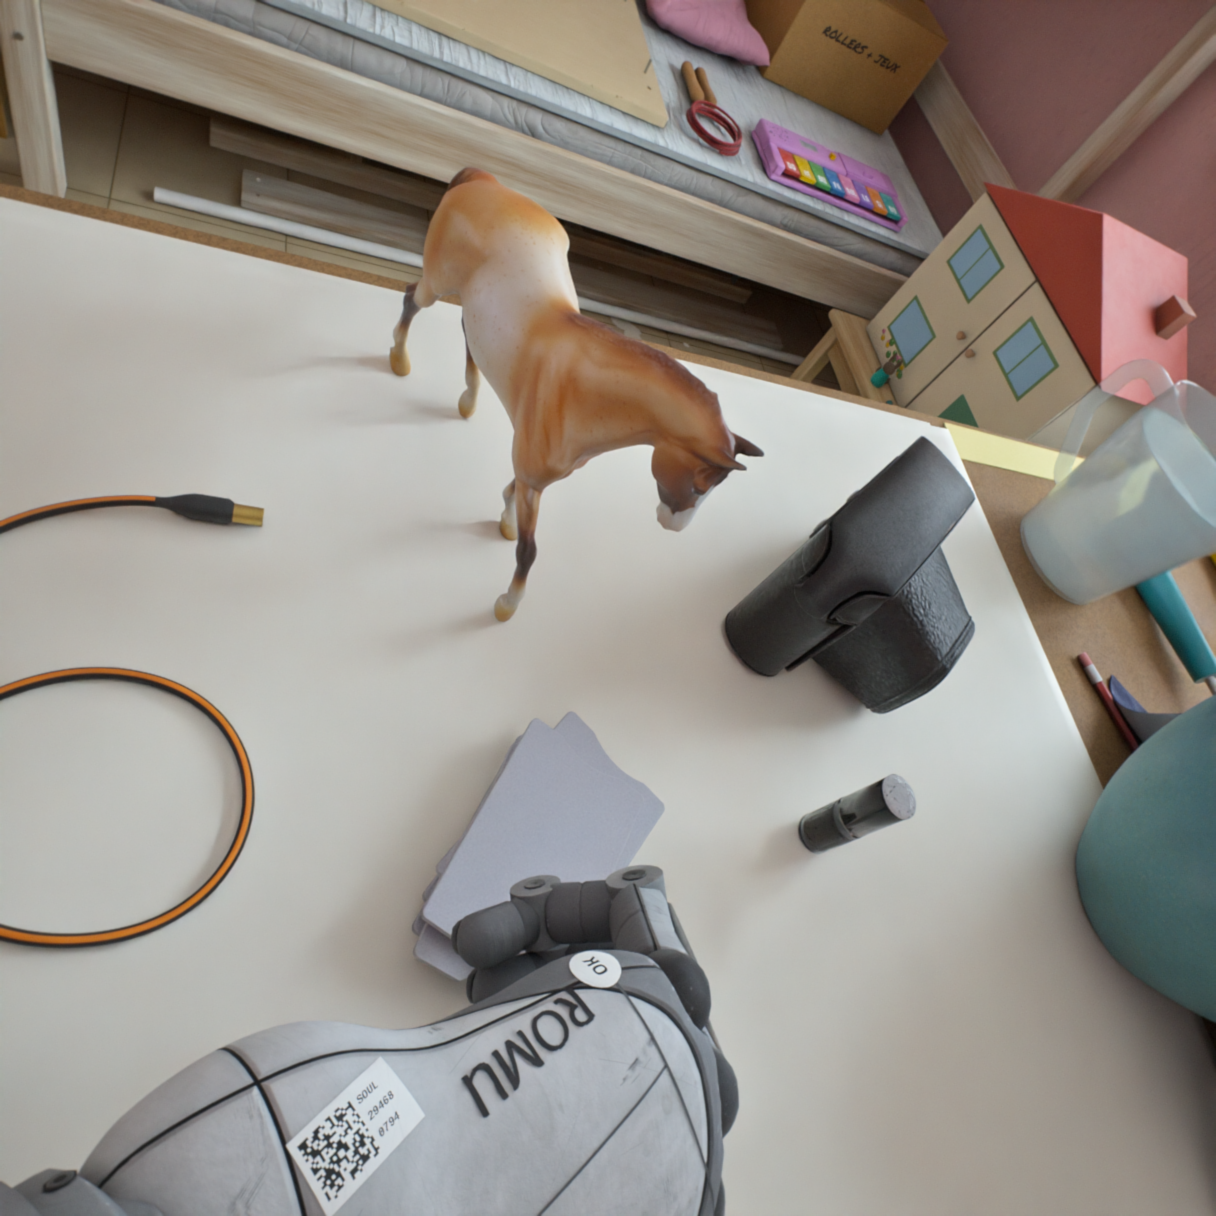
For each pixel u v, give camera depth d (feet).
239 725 0.967
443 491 1.274
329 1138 0.361
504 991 0.477
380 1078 0.389
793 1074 1.089
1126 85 5.440
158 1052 0.786
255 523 1.081
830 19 5.814
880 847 1.352
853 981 1.203
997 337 4.630
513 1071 0.421
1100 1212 1.215
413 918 0.957
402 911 0.955
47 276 1.125
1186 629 2.106
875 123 6.631
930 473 1.329
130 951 0.814
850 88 6.317
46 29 3.568
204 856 0.885
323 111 4.135
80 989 0.781
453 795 1.051
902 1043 1.192
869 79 6.279
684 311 6.449
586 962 0.491
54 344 1.082
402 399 1.323
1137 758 1.426
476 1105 0.404
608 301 6.090
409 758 1.047
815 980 1.174
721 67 5.830
